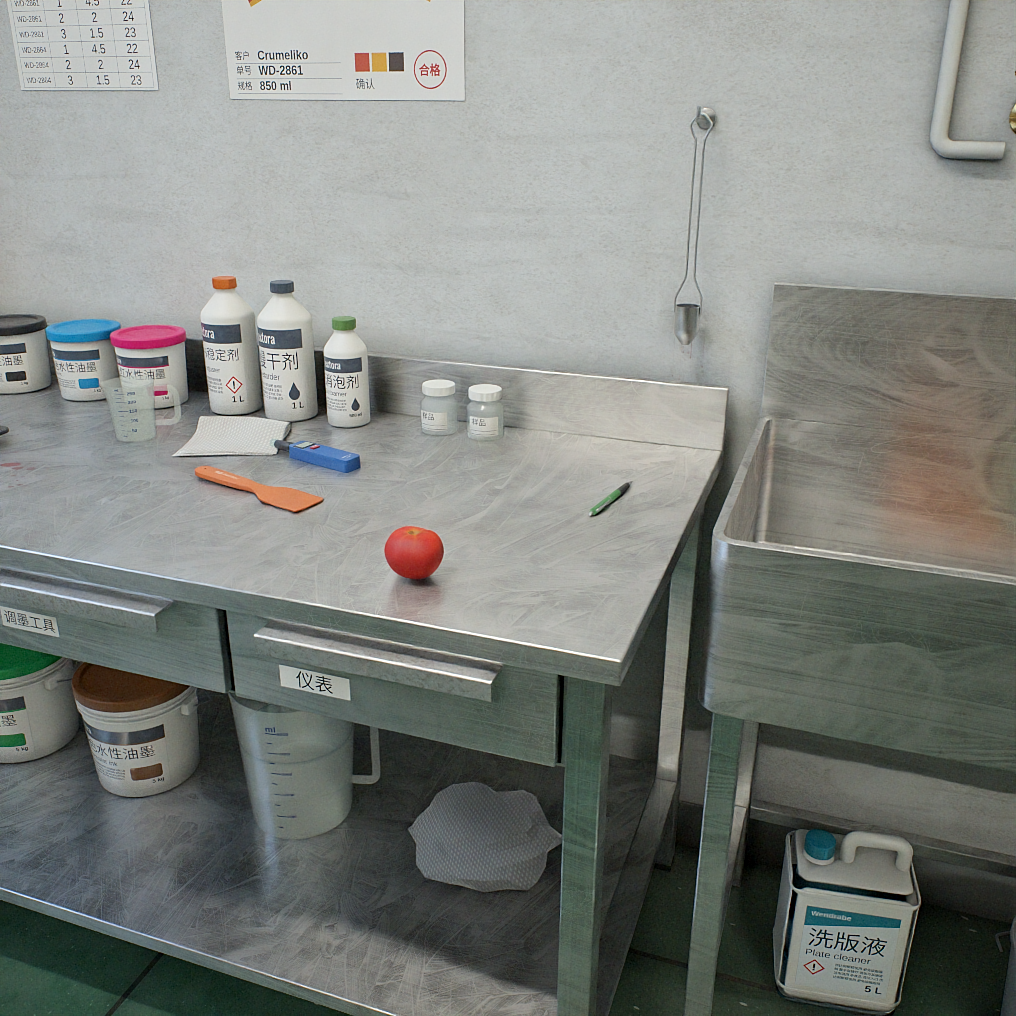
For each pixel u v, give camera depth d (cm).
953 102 130.2
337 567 114.5
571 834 107.9
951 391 139.8
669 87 141.3
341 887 149.3
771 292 146.4
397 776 174.0
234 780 172.6
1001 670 101.7
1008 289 135.7
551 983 133.3
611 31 141.3
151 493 135.6
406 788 170.9
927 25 128.2
